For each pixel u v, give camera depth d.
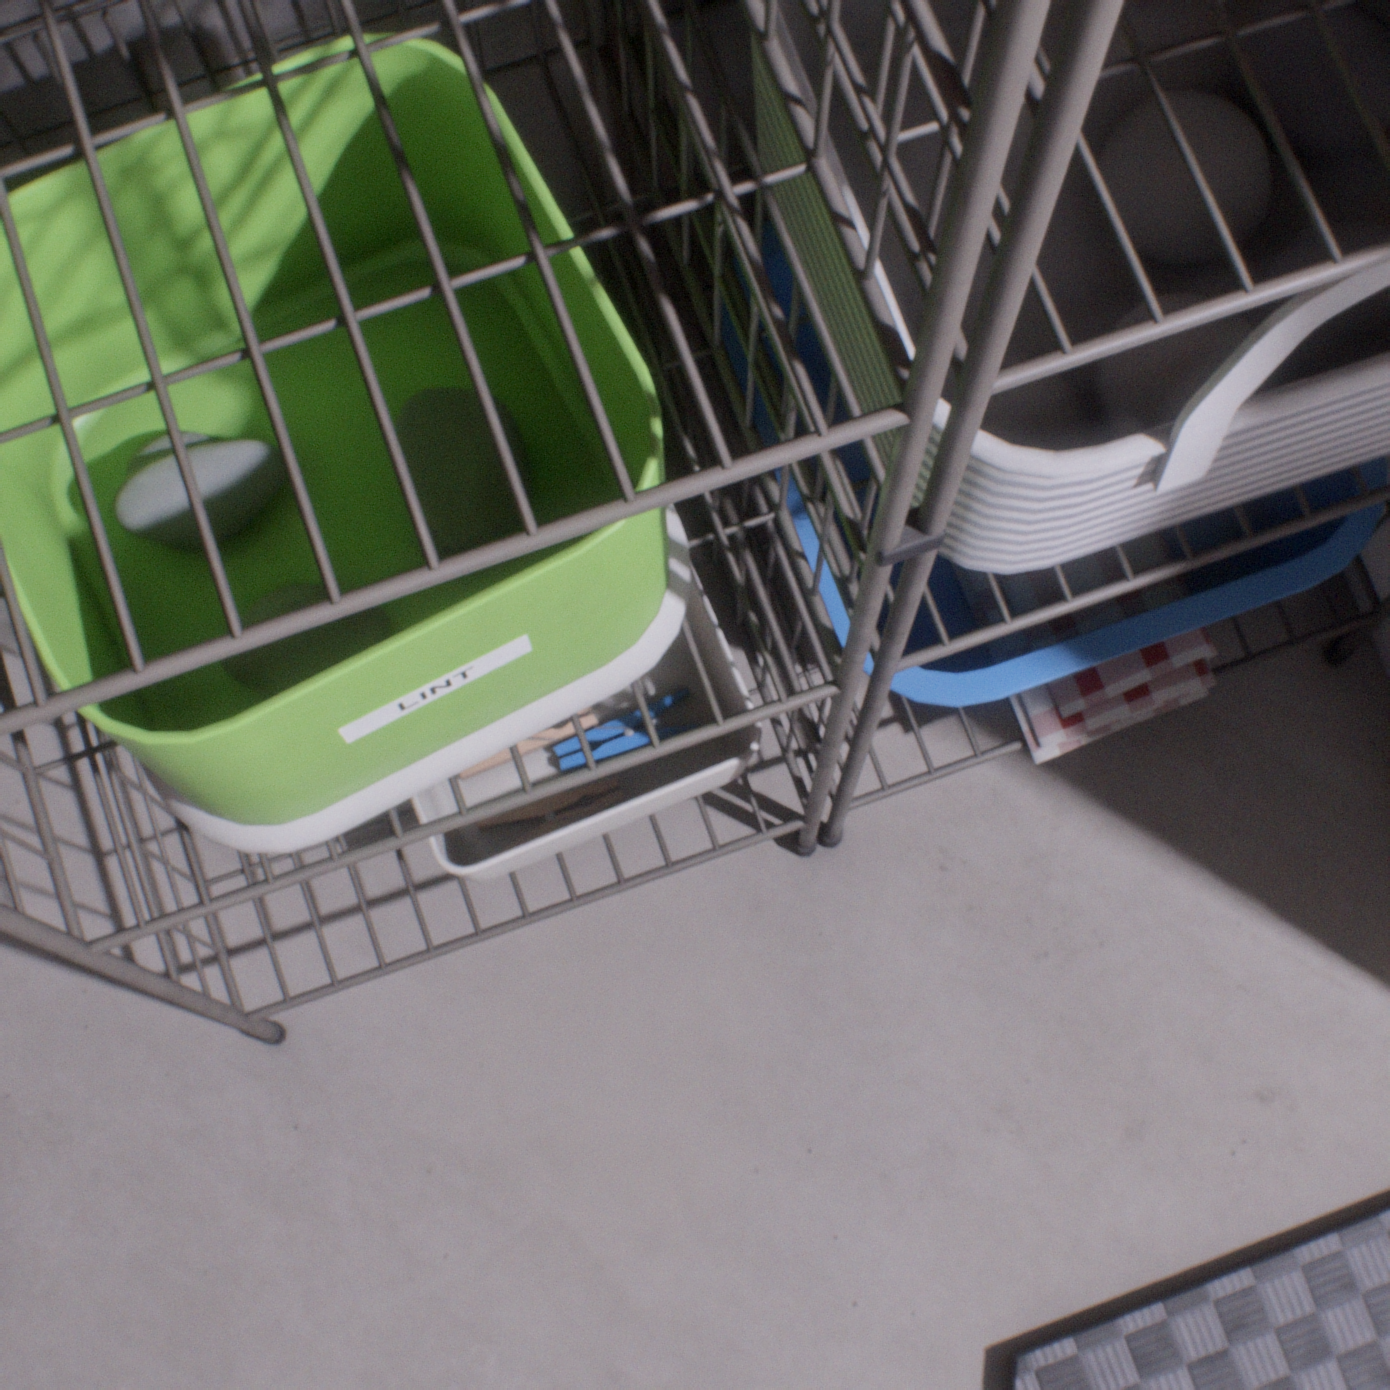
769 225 1.091
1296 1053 1.212
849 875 1.234
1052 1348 1.152
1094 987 1.220
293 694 0.681
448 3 0.587
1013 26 0.373
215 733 0.679
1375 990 1.220
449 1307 1.179
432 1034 1.213
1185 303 0.819
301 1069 1.208
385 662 0.695
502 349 0.879
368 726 0.749
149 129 0.725
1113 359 0.822
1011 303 0.502
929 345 0.514
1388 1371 1.149
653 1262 1.185
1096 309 0.882
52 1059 1.208
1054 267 0.886
